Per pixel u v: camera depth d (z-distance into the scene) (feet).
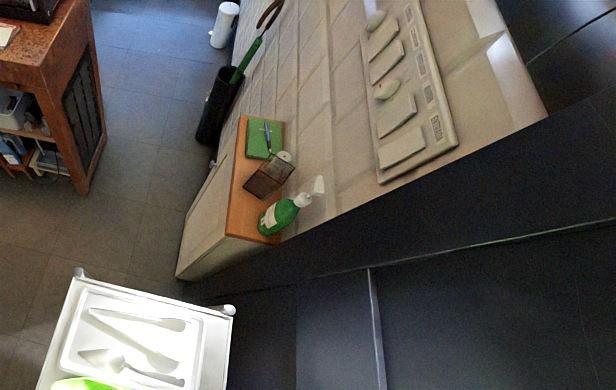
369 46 1.298
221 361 1.343
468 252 0.640
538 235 0.521
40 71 2.368
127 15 6.993
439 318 0.667
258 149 2.016
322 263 1.115
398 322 0.766
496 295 0.572
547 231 0.506
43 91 2.608
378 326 0.817
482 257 0.611
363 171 1.188
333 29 1.750
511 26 0.748
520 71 0.717
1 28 2.455
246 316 1.773
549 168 0.523
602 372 0.426
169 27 6.805
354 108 1.362
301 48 2.206
